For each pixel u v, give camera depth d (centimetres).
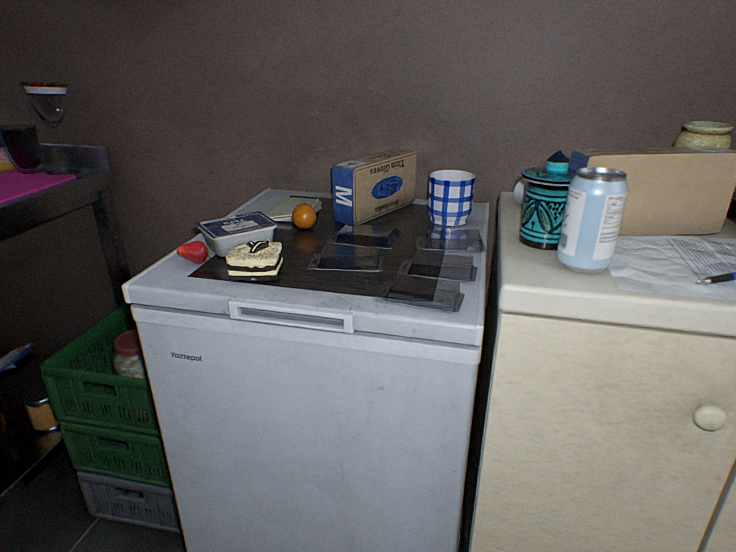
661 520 71.3
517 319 63.1
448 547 88.0
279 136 128.7
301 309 72.1
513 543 79.8
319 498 90.2
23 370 169.5
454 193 99.0
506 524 78.5
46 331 178.7
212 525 100.7
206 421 88.3
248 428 86.7
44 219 123.7
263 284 78.7
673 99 106.2
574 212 61.4
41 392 142.4
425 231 100.0
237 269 78.2
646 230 75.2
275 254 79.3
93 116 138.4
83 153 139.7
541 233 70.1
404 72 115.5
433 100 116.6
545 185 67.3
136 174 143.1
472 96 114.4
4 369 167.9
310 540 95.8
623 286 60.6
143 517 137.1
